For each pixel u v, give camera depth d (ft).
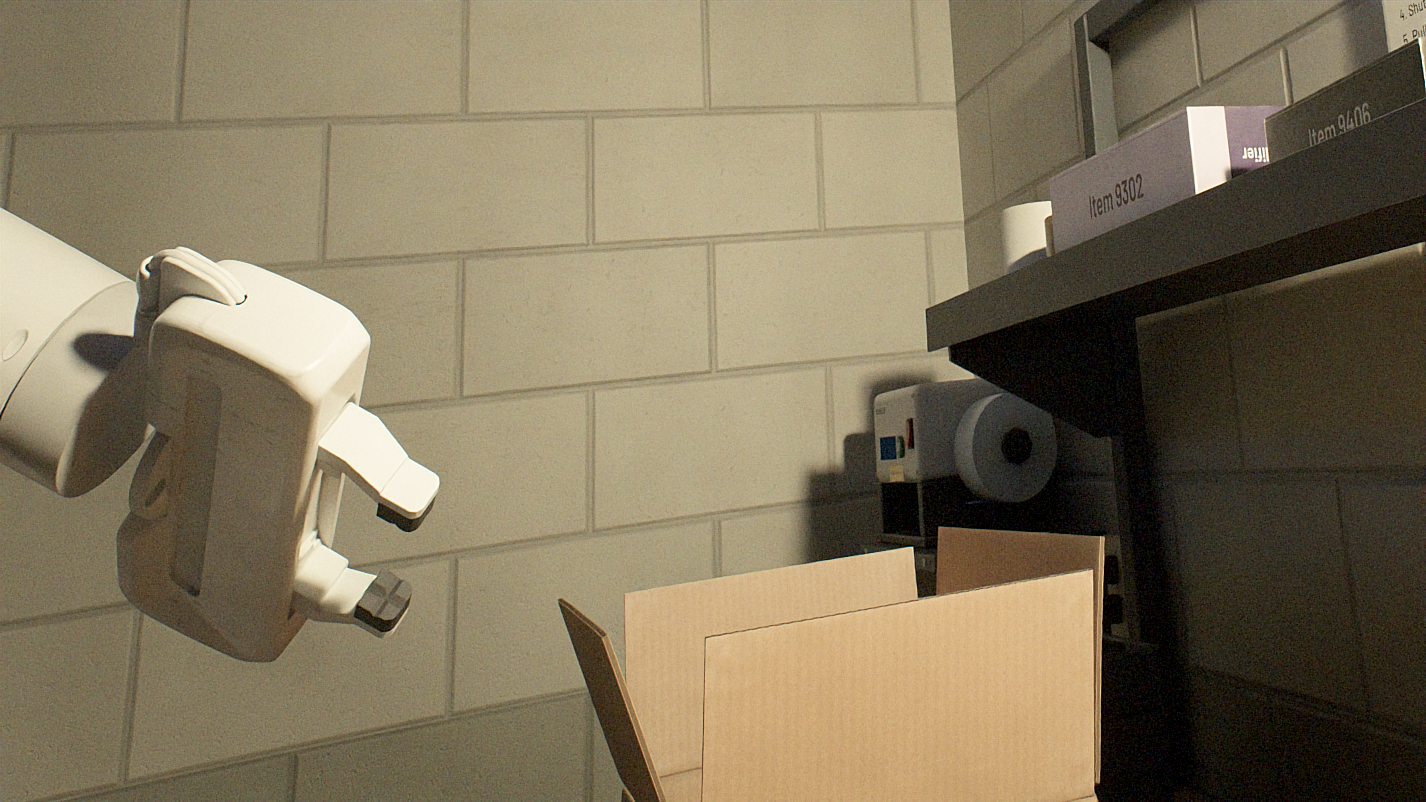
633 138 8.040
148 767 6.608
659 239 7.958
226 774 6.699
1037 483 6.395
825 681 3.108
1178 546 5.875
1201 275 4.519
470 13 7.883
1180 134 3.914
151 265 1.891
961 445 6.475
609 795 7.225
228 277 1.884
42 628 6.593
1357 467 4.651
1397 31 4.372
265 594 2.101
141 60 7.260
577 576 7.403
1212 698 5.594
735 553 7.709
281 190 7.339
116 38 7.245
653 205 7.991
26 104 7.045
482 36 7.876
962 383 6.772
